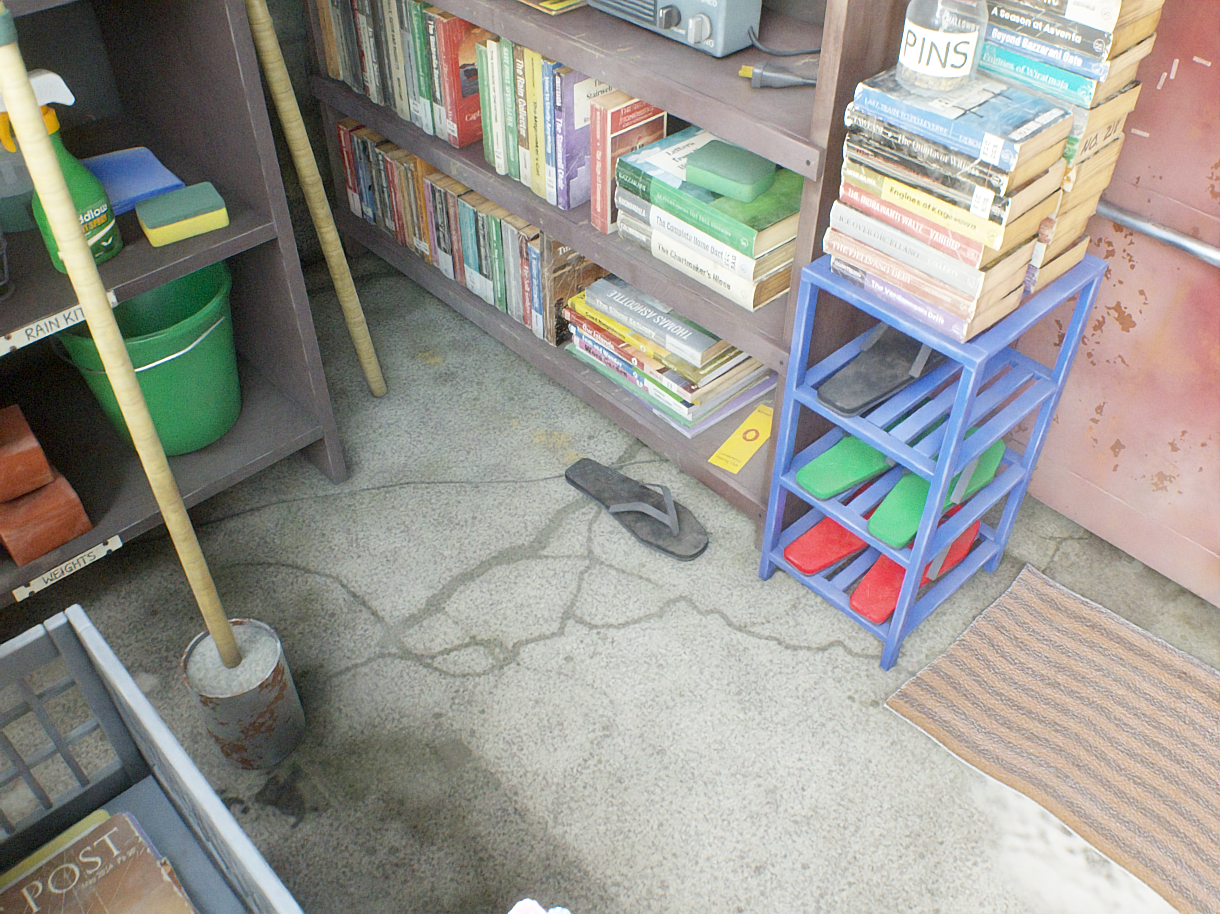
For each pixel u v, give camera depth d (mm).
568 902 1159
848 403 1217
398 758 1287
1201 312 1269
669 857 1197
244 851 703
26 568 1342
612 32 1317
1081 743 1294
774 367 1302
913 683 1355
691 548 1515
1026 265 1074
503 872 1183
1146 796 1243
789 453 1335
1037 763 1274
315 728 1316
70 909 818
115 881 834
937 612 1452
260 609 1450
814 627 1433
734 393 1604
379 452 1677
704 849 1204
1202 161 1186
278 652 1215
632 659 1394
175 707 1335
